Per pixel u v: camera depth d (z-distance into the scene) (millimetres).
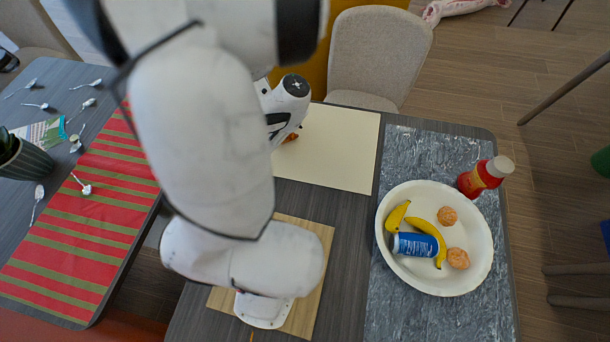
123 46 185
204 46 178
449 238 711
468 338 611
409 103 1880
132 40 182
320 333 624
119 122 932
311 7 188
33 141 901
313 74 1445
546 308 1273
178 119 158
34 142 899
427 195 757
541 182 1575
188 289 676
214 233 237
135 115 170
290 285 327
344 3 1067
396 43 1100
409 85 1194
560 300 1212
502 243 708
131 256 725
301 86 568
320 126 900
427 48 1058
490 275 672
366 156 841
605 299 1035
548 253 1389
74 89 1013
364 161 832
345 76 1279
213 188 197
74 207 787
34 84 1018
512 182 1580
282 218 740
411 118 909
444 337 613
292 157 846
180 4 175
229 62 176
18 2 1337
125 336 891
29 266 711
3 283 693
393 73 1193
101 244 734
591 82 1928
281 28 191
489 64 2038
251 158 202
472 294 653
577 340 1211
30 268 709
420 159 832
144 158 860
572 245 1404
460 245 702
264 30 193
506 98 1879
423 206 754
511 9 2346
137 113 166
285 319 624
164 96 153
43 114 959
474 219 695
